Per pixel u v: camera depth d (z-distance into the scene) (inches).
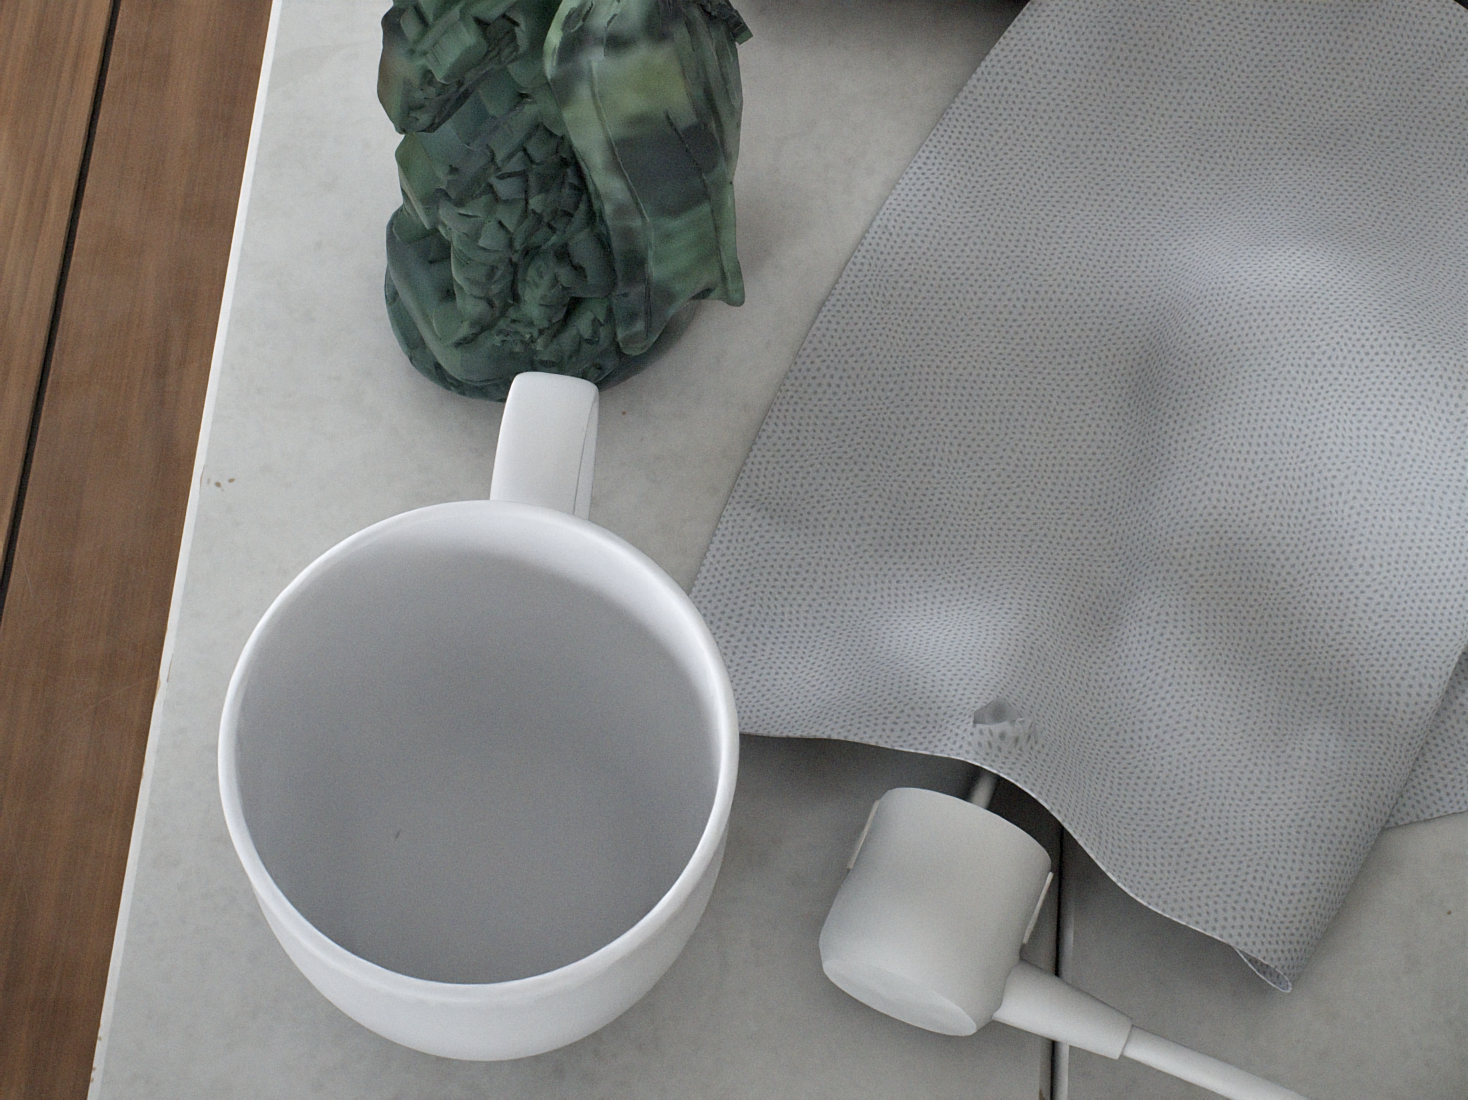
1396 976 25.63
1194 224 28.15
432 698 24.98
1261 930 24.97
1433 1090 25.26
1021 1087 25.04
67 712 56.51
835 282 27.90
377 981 21.12
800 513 26.91
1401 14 28.91
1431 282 27.19
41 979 54.49
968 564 26.75
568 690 24.96
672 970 25.24
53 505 58.13
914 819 24.54
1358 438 26.33
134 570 57.71
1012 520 26.99
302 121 28.21
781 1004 25.19
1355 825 25.64
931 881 24.23
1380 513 26.44
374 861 25.12
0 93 61.64
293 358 27.24
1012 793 26.05
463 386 26.73
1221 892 25.06
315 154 28.08
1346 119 28.80
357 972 21.14
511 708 25.26
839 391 27.41
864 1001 25.03
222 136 61.56
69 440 58.69
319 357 27.26
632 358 26.79
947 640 25.94
